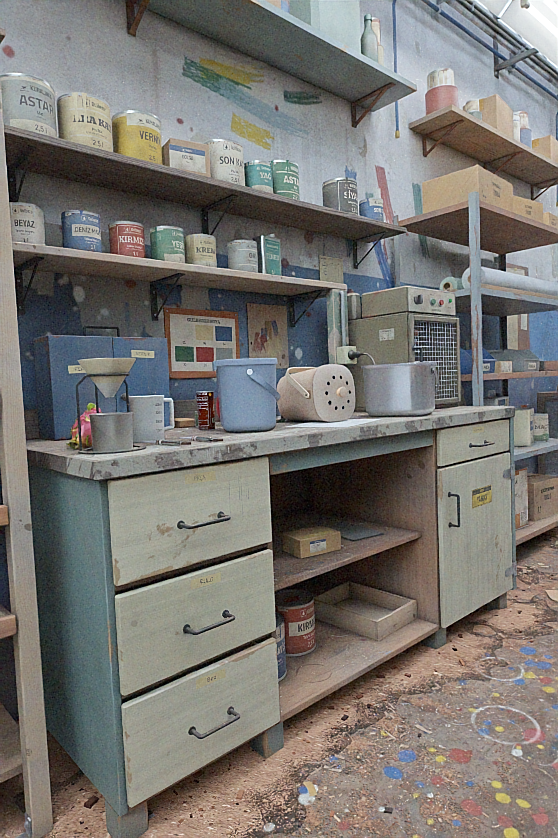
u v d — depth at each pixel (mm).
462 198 2749
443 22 3224
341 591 2237
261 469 1412
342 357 2297
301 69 2395
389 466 2111
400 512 2088
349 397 1859
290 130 2443
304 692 1604
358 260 2761
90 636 1241
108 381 1242
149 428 1419
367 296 2334
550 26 2976
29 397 1734
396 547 2114
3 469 1212
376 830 1240
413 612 2042
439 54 3202
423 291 2268
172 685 1252
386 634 1927
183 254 1875
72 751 1379
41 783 1257
